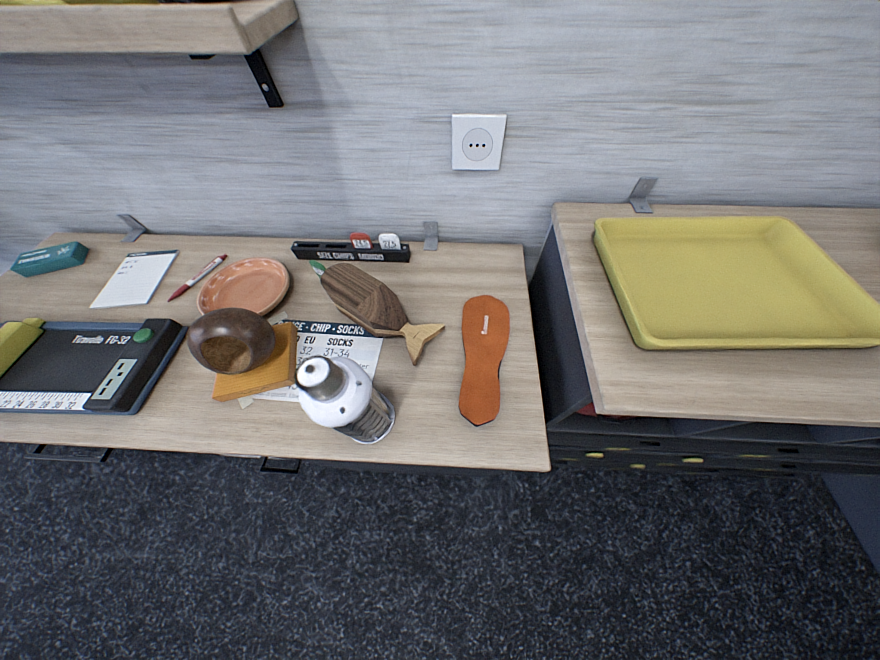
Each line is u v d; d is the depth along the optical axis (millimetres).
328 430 398
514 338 476
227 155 485
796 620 908
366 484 1130
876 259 425
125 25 247
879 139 414
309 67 375
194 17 241
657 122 410
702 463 823
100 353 451
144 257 586
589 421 595
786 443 582
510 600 941
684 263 419
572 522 1055
